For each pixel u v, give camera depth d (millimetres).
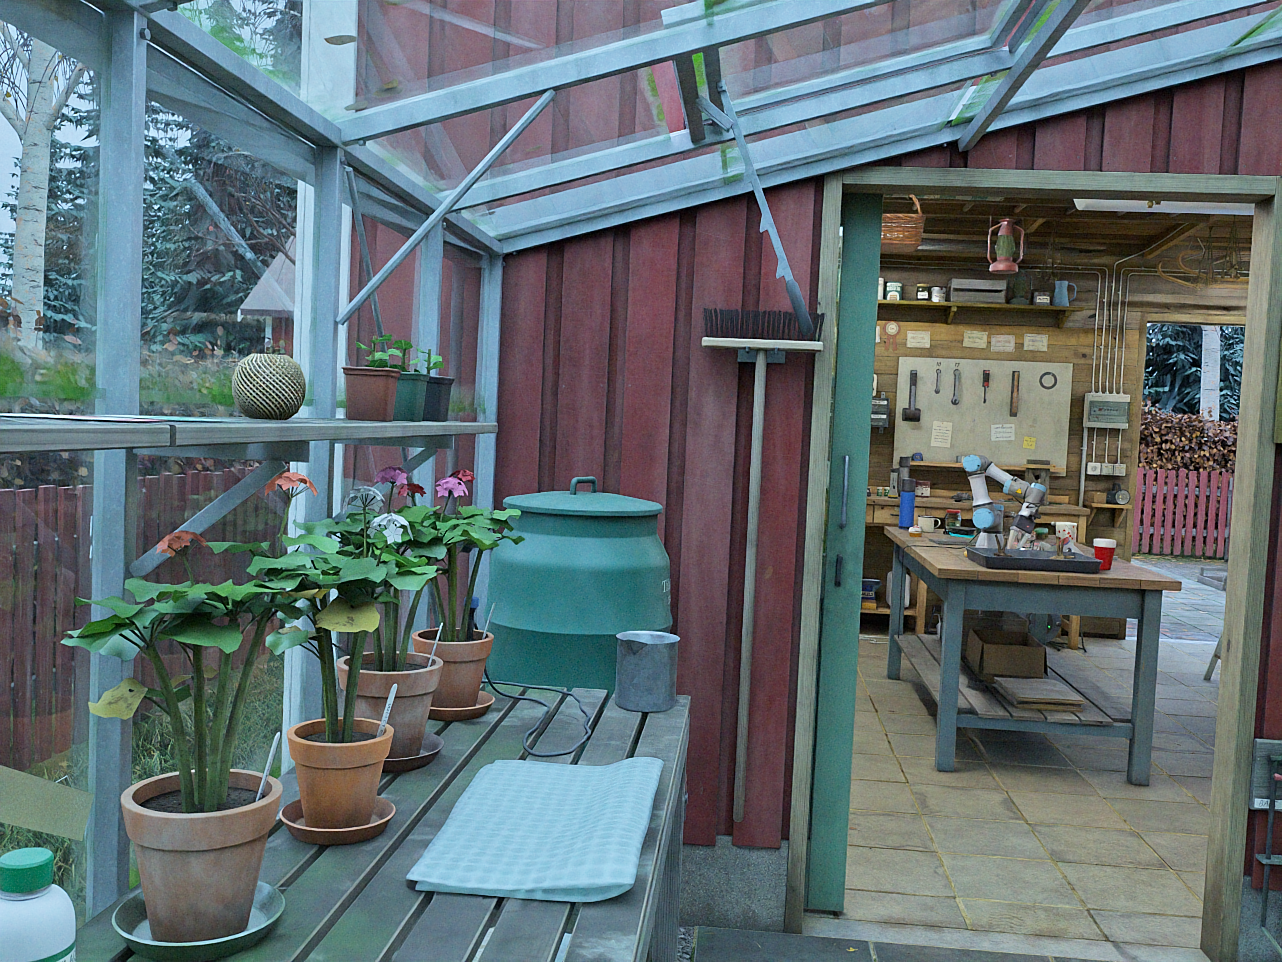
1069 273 7625
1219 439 13640
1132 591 4456
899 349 7750
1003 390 7678
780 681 3002
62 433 779
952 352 7719
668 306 2979
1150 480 13034
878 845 3707
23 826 1124
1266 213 2873
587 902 1253
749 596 2934
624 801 1471
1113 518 7679
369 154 1940
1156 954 3008
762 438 2921
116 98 1216
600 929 1188
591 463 3019
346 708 1409
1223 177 2837
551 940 1158
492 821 1443
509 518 2599
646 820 1432
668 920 2189
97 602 1016
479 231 2727
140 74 1225
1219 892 2949
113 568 1243
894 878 3438
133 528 1256
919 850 3681
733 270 2959
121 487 1238
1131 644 7540
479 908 1225
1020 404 7672
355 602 1341
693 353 2979
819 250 2956
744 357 2963
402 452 2190
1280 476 2874
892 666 6158
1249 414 2913
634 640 2047
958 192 2970
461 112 1791
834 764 3136
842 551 3105
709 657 3016
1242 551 2914
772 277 2951
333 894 1244
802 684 2996
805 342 2877
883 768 4546
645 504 2594
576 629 2462
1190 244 7089
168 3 1213
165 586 1169
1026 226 6994
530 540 2519
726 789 3049
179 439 939
